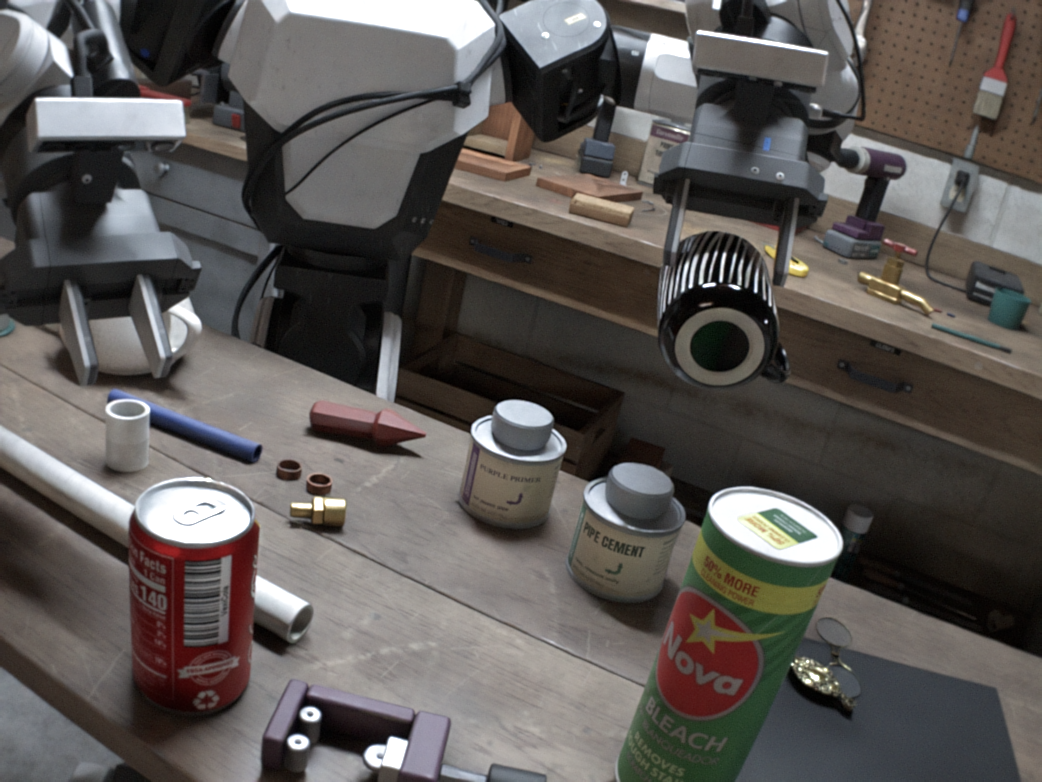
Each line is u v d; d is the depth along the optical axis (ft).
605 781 1.609
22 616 1.660
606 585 2.139
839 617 2.250
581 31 3.134
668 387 7.607
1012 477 6.554
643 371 7.677
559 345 7.949
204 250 6.918
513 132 6.534
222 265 6.877
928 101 6.025
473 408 6.648
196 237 6.919
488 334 8.225
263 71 2.901
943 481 6.813
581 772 1.620
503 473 2.296
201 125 6.871
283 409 2.703
